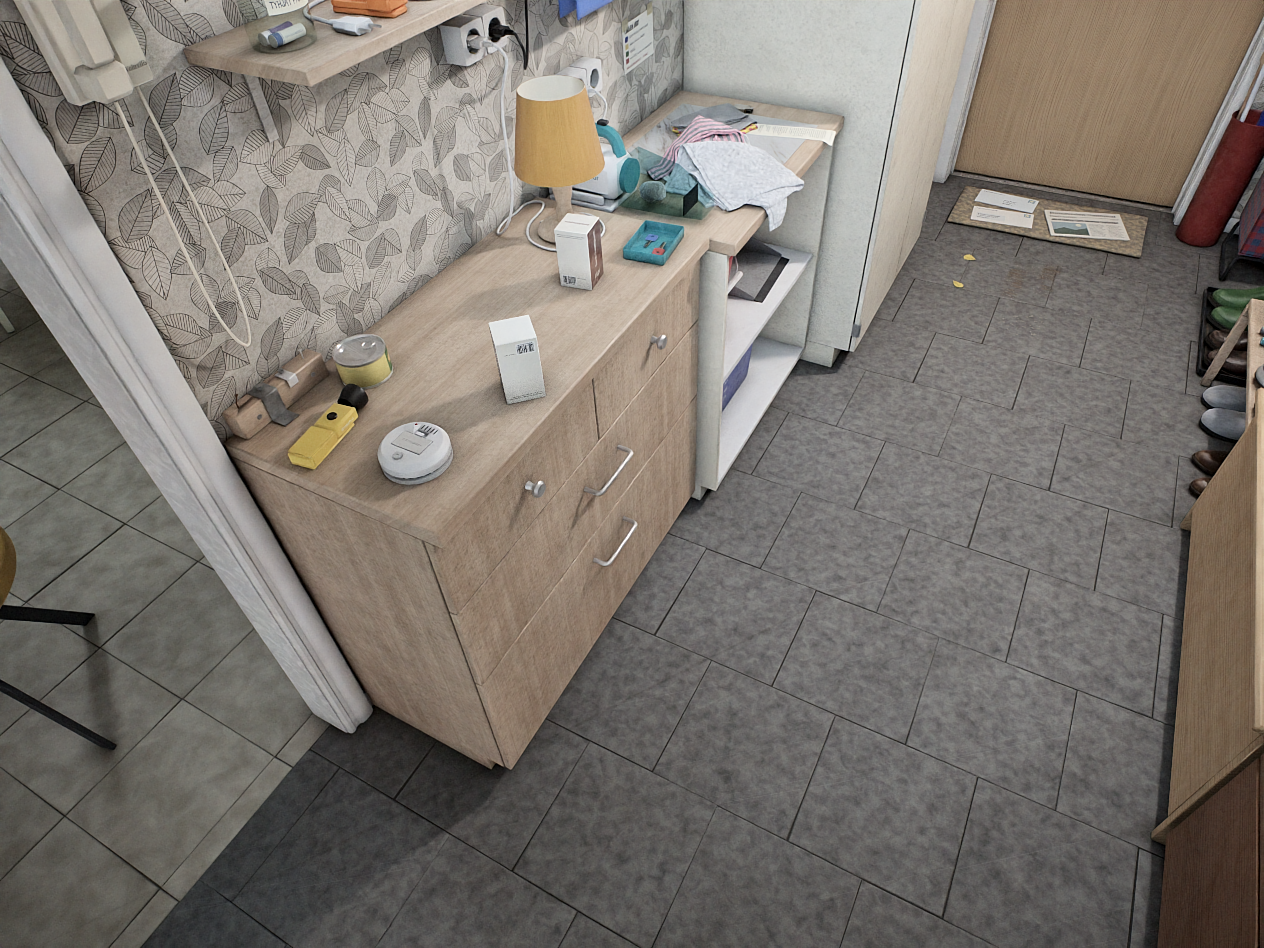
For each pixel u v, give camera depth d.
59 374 2.740
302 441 1.176
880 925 1.452
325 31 1.004
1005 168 3.387
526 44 1.505
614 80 1.879
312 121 1.180
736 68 2.097
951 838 1.552
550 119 1.405
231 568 1.356
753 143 1.928
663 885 1.515
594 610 1.753
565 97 1.505
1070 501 2.143
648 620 1.936
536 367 1.219
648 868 1.537
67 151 0.906
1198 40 2.810
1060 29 2.981
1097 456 2.254
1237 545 1.630
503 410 1.245
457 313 1.438
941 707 1.744
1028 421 2.368
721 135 1.810
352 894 1.528
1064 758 1.655
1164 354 2.559
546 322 1.406
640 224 1.636
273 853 1.589
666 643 1.887
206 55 0.968
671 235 1.594
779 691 1.787
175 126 1.005
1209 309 2.709
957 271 2.947
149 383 1.073
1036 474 2.218
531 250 1.582
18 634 1.986
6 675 1.904
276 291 1.220
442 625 1.276
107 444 2.473
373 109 1.274
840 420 2.406
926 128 2.374
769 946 1.437
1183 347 2.579
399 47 1.280
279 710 1.808
